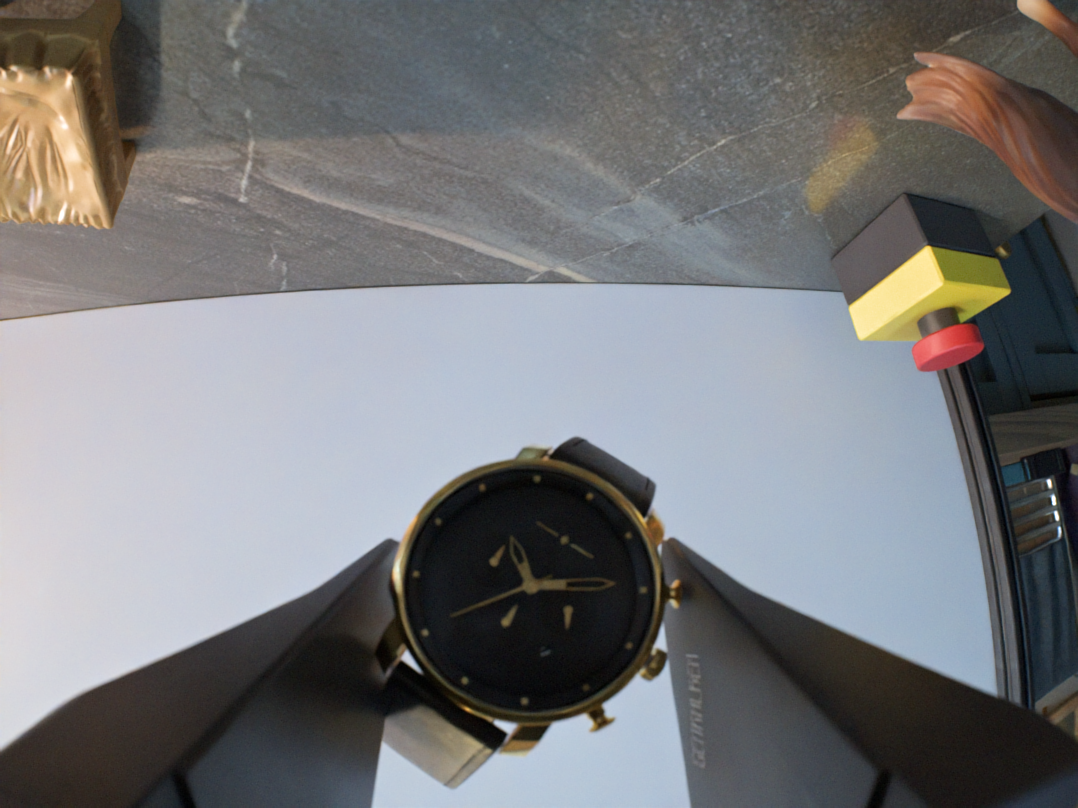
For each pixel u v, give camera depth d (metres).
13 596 0.188
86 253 0.200
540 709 0.072
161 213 0.189
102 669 0.188
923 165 0.200
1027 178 0.098
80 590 0.197
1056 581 0.865
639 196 0.224
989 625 0.259
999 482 0.273
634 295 0.294
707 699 0.071
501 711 0.072
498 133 0.182
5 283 0.202
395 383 0.257
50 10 0.094
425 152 0.187
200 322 0.252
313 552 0.225
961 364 0.299
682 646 0.084
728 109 0.175
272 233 0.218
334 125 0.167
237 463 0.232
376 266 0.255
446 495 0.089
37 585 0.193
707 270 0.289
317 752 0.058
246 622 0.062
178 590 0.208
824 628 0.059
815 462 0.277
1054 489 0.952
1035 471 0.475
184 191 0.181
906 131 0.180
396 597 0.080
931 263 0.209
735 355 0.292
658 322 0.291
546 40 0.144
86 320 0.241
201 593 0.210
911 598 0.258
